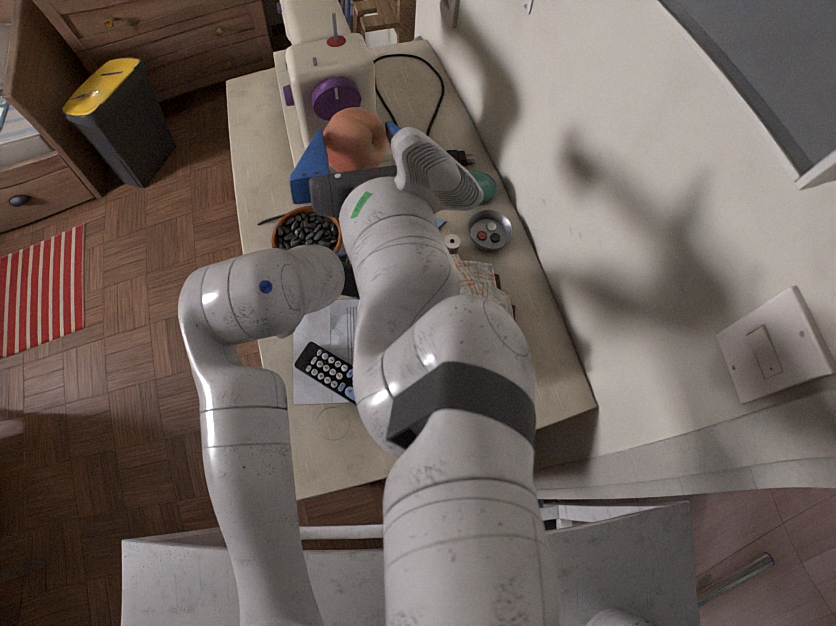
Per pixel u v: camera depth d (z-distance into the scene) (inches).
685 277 17.69
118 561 47.41
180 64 63.93
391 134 19.07
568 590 22.97
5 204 58.20
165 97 68.80
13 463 50.52
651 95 16.10
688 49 13.11
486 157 35.06
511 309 29.98
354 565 23.21
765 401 14.07
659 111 16.02
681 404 19.77
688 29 10.18
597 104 20.03
